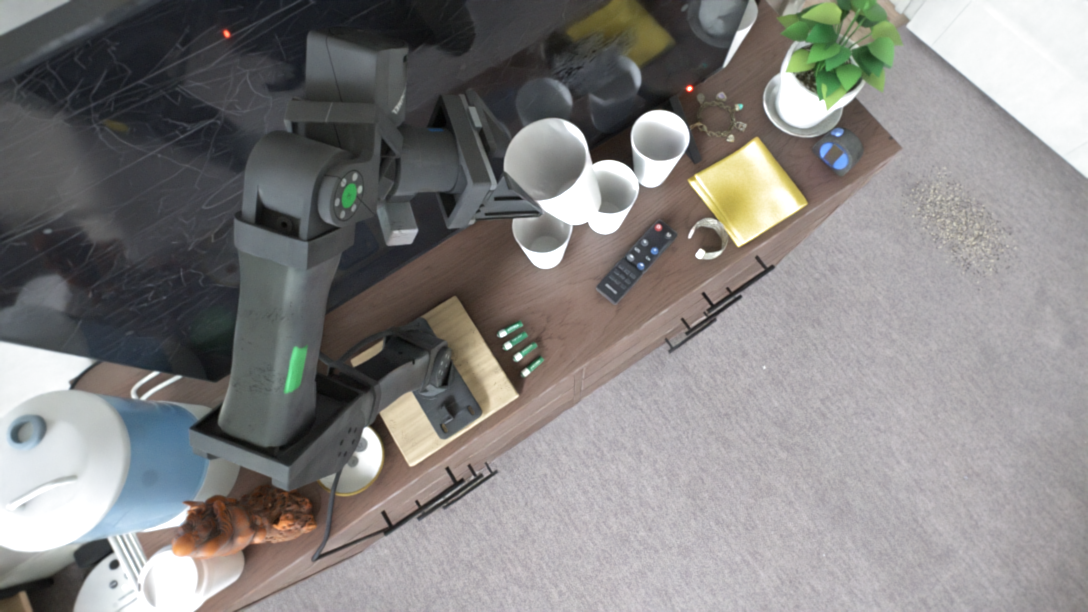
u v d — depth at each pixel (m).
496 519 1.673
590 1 0.627
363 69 0.409
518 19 0.583
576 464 1.711
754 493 1.684
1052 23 1.708
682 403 1.755
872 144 1.024
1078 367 1.770
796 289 1.845
